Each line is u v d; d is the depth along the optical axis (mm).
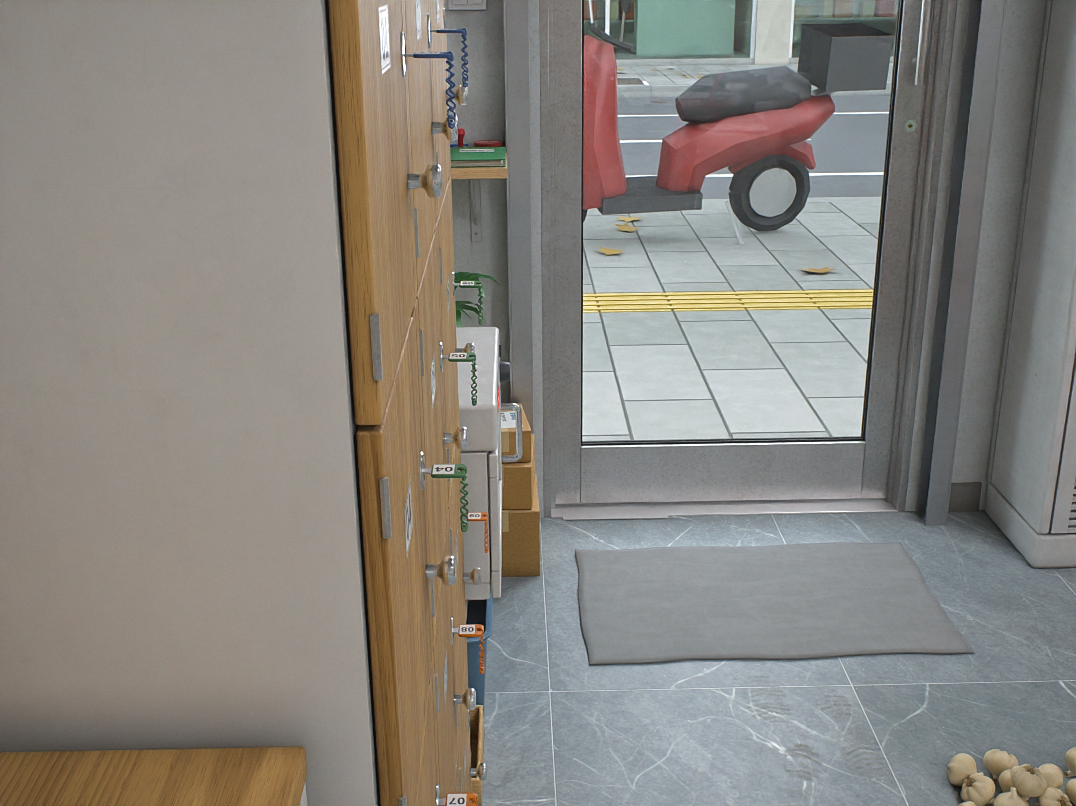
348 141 674
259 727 791
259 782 737
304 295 693
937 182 2872
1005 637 2578
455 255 2909
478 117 2799
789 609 2691
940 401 2969
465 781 1730
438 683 1198
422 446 1045
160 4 638
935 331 2990
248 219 678
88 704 783
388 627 779
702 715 2326
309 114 659
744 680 2436
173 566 750
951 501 3148
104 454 724
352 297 704
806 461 3181
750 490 3206
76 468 727
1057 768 2074
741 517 3140
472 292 2941
